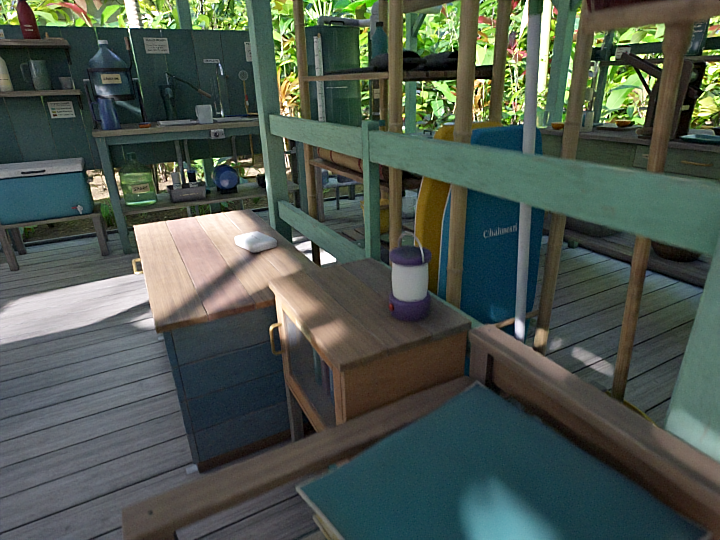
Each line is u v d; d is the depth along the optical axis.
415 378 1.003
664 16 0.601
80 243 3.608
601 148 2.349
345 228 3.802
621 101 5.252
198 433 1.366
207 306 1.285
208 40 3.652
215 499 0.708
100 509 1.327
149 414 1.707
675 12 0.589
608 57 2.763
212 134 3.343
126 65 3.448
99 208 3.348
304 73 1.876
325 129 1.607
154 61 3.525
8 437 1.612
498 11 1.392
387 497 0.601
